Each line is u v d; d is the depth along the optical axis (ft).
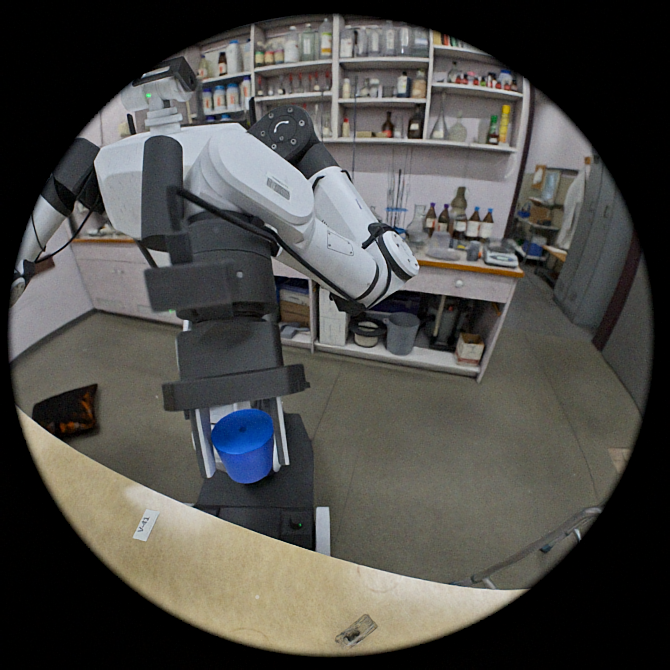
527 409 5.457
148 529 1.252
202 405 0.700
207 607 0.986
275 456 3.404
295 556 1.205
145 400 5.564
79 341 7.383
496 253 4.990
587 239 8.004
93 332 7.812
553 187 12.673
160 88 1.178
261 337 0.752
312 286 6.144
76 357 6.731
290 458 3.950
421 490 4.089
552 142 12.978
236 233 0.719
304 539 2.944
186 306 0.460
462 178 6.209
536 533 3.396
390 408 5.528
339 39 4.882
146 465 4.305
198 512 1.358
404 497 4.002
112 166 1.287
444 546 3.386
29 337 6.722
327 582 1.113
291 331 7.393
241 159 0.707
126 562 1.090
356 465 4.466
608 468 4.096
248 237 0.741
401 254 1.250
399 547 3.404
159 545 1.194
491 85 4.630
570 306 8.772
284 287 7.364
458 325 6.760
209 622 0.927
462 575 3.057
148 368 6.457
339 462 4.511
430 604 1.019
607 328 6.950
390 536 3.529
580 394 5.774
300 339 7.087
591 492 3.780
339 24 4.669
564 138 11.499
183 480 4.136
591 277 7.757
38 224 1.384
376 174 6.687
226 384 0.716
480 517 3.689
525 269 13.350
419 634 0.908
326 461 4.524
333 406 5.558
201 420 0.738
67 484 1.382
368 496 4.023
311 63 5.227
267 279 0.780
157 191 0.670
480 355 6.011
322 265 1.061
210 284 0.460
